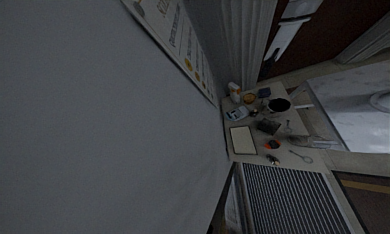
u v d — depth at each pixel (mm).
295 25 208
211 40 619
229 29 356
